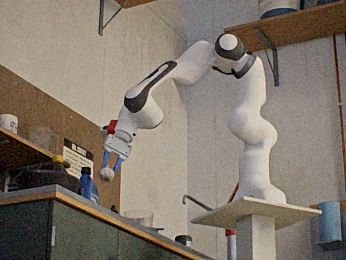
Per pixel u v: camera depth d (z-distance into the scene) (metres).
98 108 3.894
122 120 2.999
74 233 2.487
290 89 4.519
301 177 4.297
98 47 3.997
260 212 2.756
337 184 4.181
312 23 4.363
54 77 3.597
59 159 2.870
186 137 4.731
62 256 2.406
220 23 4.917
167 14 4.801
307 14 4.274
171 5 4.877
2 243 2.460
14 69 3.335
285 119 4.468
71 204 2.484
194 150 4.686
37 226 2.416
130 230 2.771
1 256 2.444
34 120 3.367
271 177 4.384
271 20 4.342
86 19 3.939
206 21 4.974
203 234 4.463
